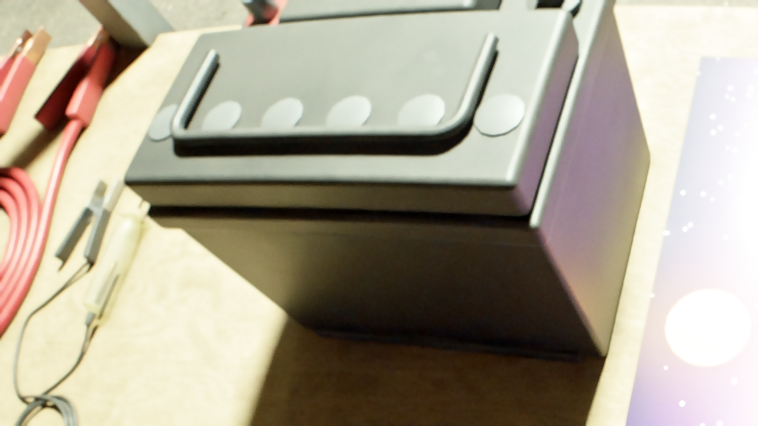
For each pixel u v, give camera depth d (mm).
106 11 628
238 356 525
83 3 618
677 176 522
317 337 520
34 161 649
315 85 349
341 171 325
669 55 565
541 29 339
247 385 515
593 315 441
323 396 502
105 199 592
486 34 331
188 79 368
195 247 569
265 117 345
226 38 375
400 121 329
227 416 509
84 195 616
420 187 320
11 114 678
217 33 379
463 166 316
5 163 657
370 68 347
